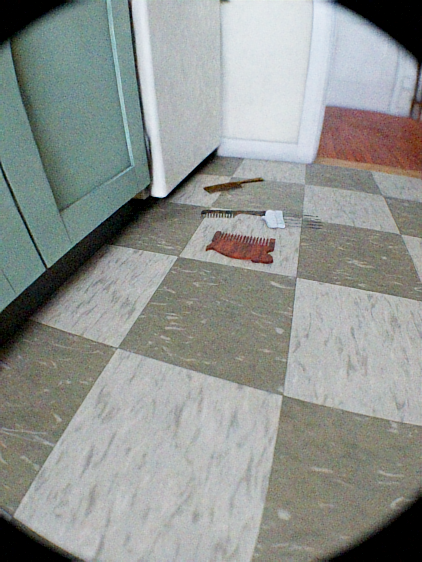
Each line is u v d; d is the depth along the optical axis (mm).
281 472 277
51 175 379
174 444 305
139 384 365
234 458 291
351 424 311
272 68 880
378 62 1967
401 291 483
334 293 486
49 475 276
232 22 819
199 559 217
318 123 947
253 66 894
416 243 603
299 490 262
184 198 816
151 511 252
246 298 484
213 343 412
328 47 773
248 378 367
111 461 290
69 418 329
